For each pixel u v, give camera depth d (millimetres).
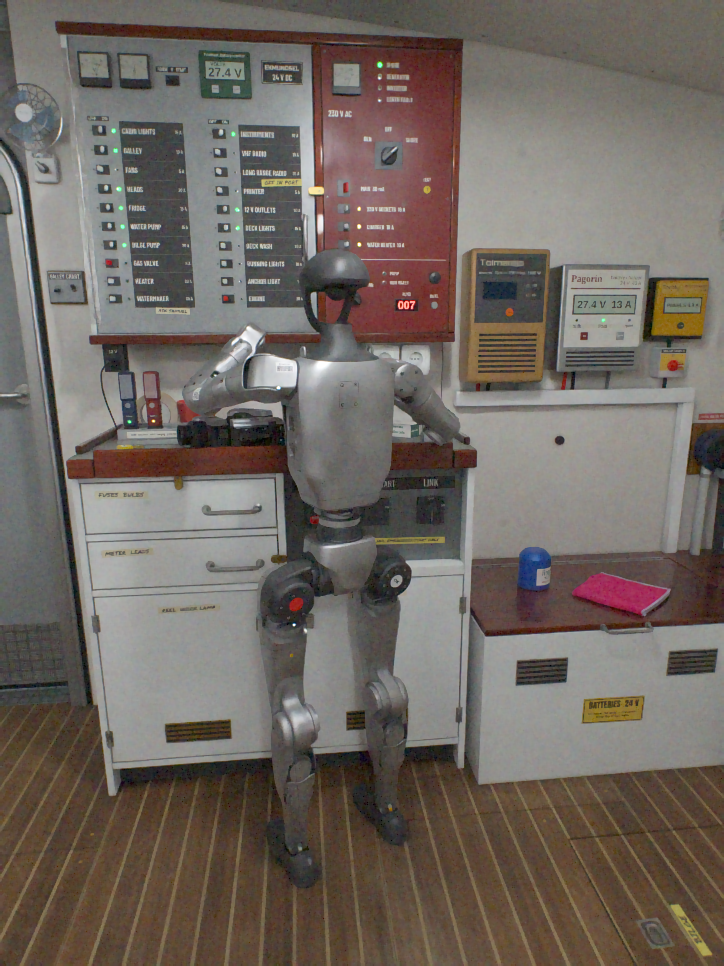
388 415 1209
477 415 1934
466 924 1269
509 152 1763
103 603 1502
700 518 2037
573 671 1608
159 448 1418
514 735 1636
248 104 1512
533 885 1358
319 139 1543
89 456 1435
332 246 1609
